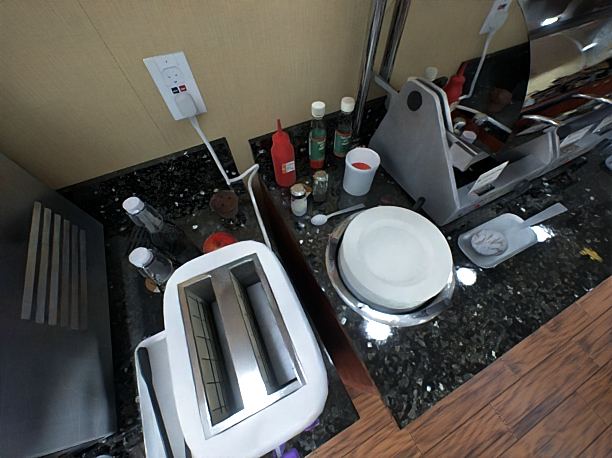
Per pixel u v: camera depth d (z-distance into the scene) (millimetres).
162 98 470
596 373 1161
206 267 313
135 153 527
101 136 472
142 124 489
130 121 475
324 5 475
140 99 455
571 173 689
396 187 669
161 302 479
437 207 566
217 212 546
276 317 278
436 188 546
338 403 390
